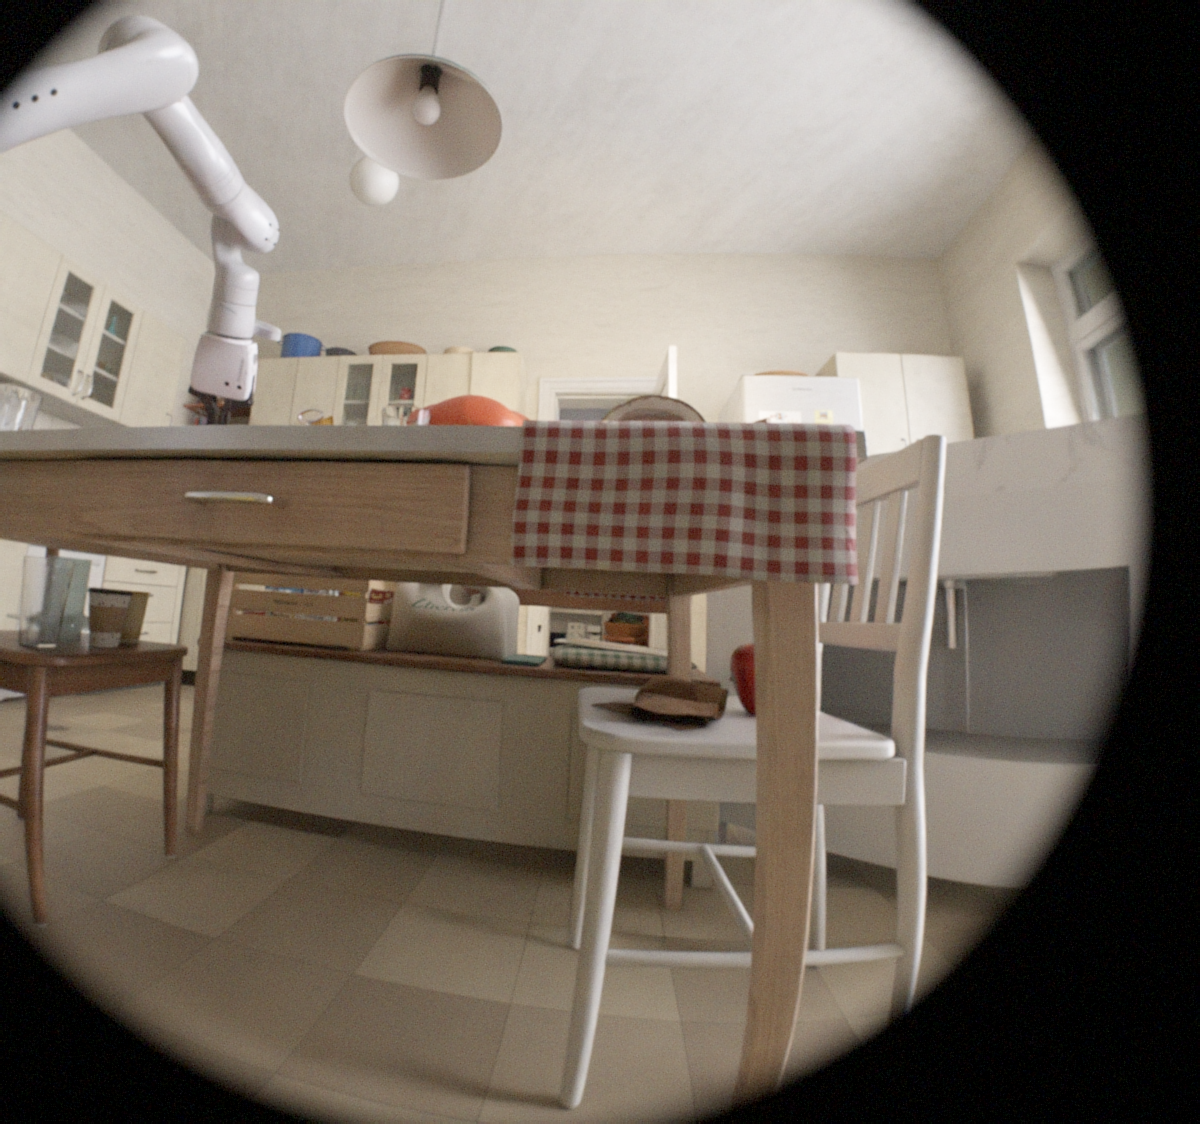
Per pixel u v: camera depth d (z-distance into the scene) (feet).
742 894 3.657
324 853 4.018
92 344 9.047
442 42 7.647
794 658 1.555
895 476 2.428
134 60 1.639
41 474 2.174
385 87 3.599
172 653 3.642
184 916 2.903
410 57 3.239
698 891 3.716
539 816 4.037
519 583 3.186
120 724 6.992
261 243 2.755
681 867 3.485
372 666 4.452
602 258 12.652
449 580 4.086
